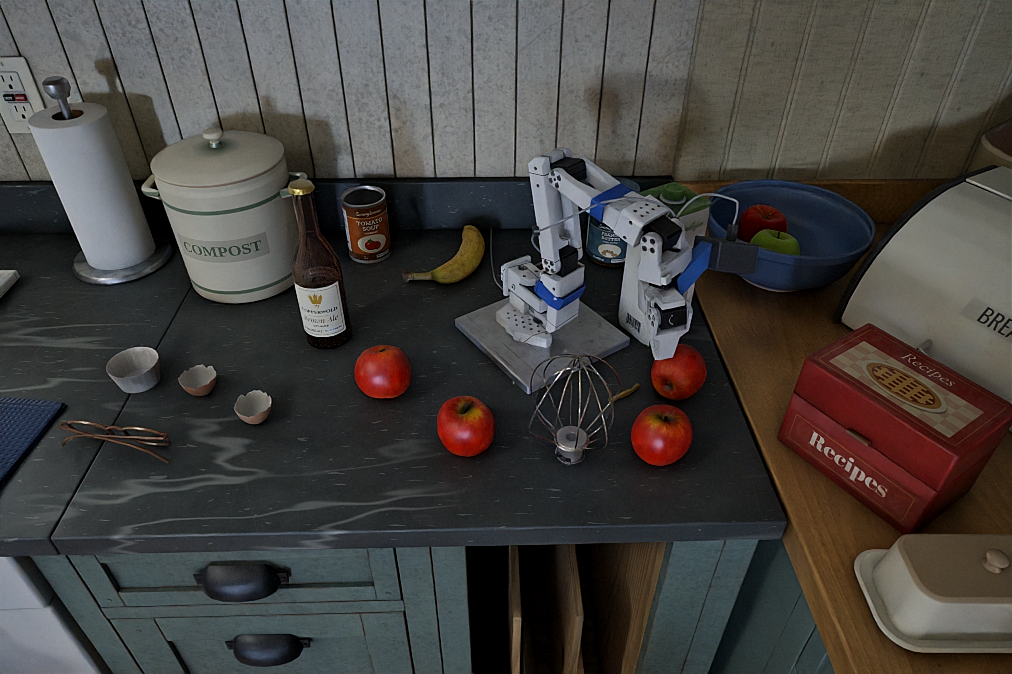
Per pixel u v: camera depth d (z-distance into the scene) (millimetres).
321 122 1094
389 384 841
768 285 1018
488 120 1100
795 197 1136
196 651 943
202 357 937
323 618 889
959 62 1077
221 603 861
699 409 866
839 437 748
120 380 863
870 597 653
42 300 1037
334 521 732
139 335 973
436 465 793
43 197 1143
